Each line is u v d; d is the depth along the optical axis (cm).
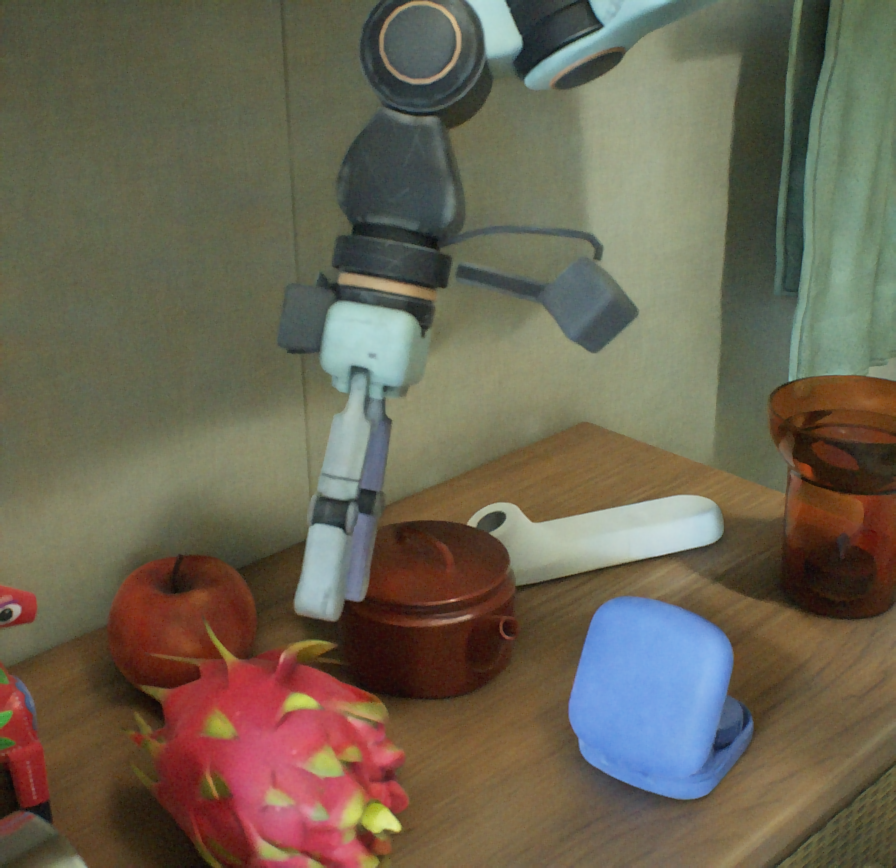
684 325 101.0
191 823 50.4
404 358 48.9
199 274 69.1
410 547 66.3
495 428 89.1
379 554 65.8
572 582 74.0
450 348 83.8
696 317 101.8
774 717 62.2
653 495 83.8
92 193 63.5
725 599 72.1
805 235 92.6
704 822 55.6
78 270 64.1
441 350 83.3
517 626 61.7
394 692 64.0
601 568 75.4
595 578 74.3
